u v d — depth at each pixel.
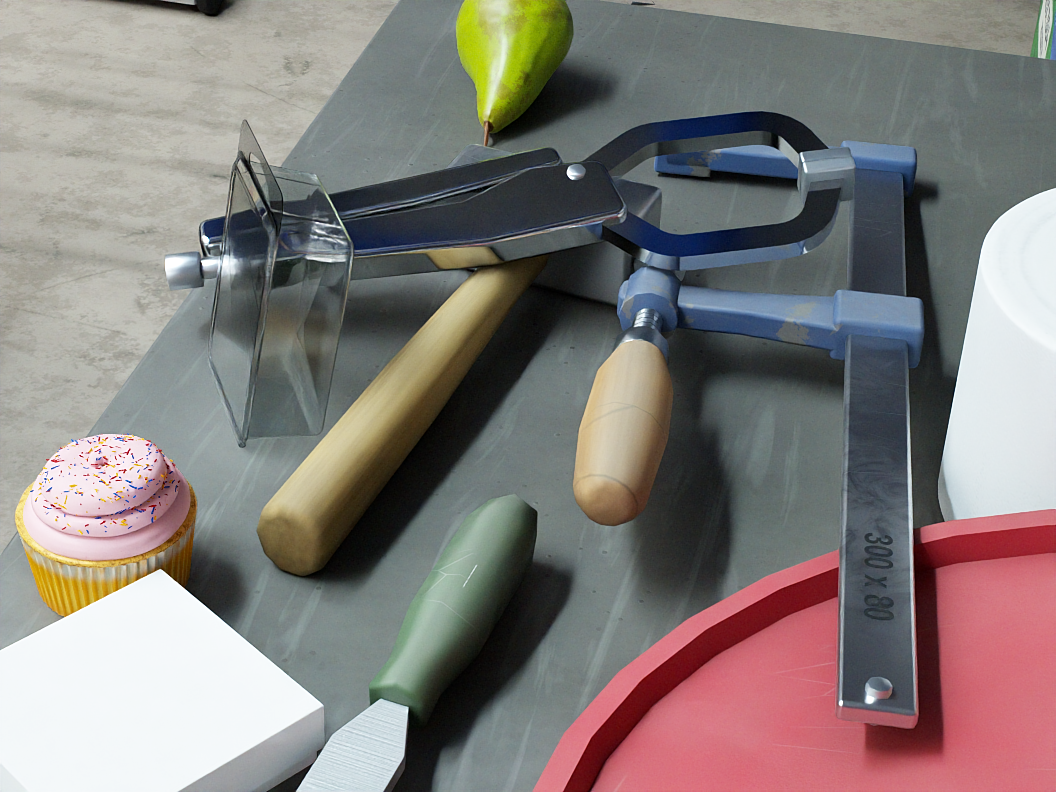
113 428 0.795
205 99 2.984
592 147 1.001
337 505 0.720
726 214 0.951
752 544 0.750
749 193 0.968
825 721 0.634
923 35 3.255
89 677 0.644
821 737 0.628
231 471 0.775
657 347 0.781
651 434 0.721
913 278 0.910
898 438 0.740
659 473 0.784
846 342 0.808
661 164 0.974
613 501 0.696
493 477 0.778
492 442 0.797
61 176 2.781
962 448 0.740
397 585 0.724
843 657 0.622
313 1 3.280
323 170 0.972
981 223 0.953
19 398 2.350
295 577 0.726
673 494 0.773
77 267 2.590
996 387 0.707
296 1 3.278
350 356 0.843
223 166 2.820
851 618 0.640
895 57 1.097
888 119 1.037
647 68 1.076
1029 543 0.687
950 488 0.755
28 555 0.695
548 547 0.745
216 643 0.659
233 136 2.894
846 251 0.927
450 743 0.661
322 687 0.680
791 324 0.815
